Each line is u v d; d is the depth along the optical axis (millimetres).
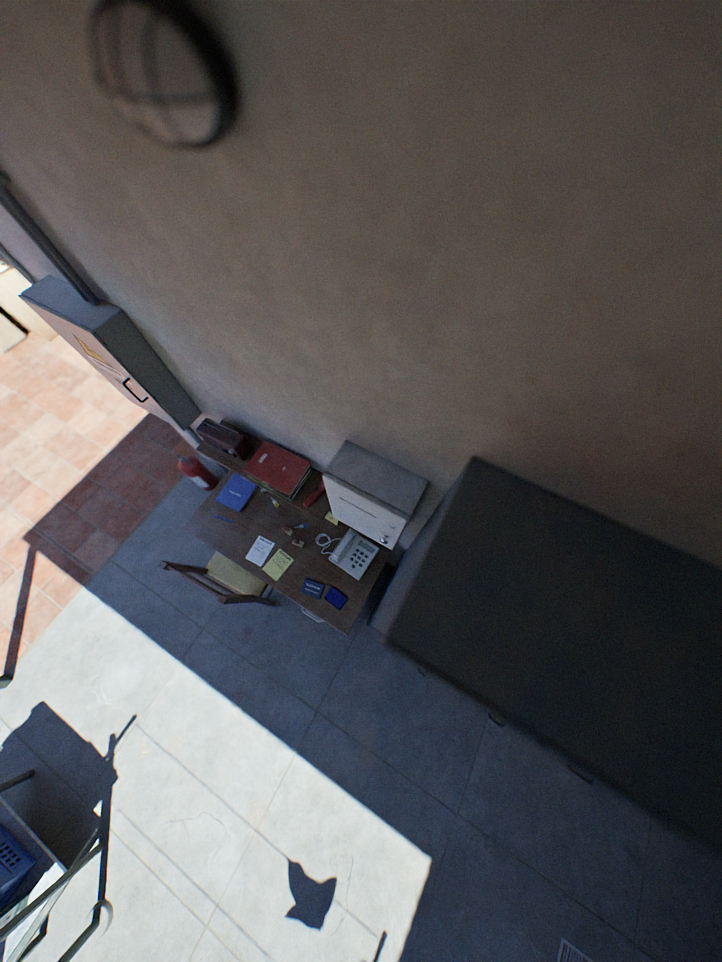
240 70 360
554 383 477
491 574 608
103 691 2044
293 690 2036
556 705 518
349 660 2105
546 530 645
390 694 2021
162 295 862
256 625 2203
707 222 277
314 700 2012
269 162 427
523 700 522
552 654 550
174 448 2828
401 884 1662
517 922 1601
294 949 1570
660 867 1679
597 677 534
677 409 416
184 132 386
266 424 1270
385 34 284
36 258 1099
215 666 2098
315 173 409
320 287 557
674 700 520
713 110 233
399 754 1892
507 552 626
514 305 415
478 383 551
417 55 284
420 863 1694
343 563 1595
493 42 258
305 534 1704
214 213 545
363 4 276
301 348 733
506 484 690
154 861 1708
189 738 1935
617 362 407
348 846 1725
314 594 1563
